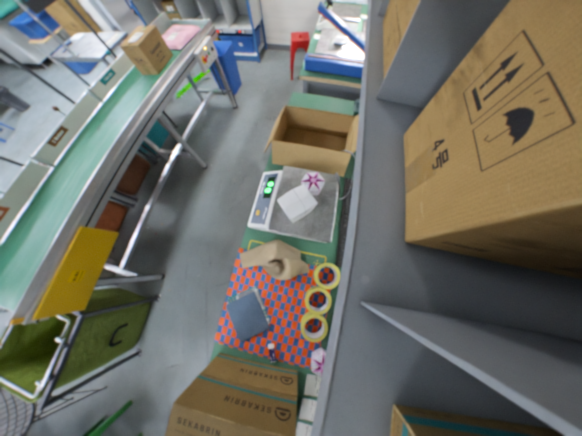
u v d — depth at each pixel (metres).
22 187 0.762
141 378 1.177
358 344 0.162
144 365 1.206
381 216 0.203
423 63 0.200
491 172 0.100
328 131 0.833
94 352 0.922
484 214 0.100
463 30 0.160
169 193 1.676
